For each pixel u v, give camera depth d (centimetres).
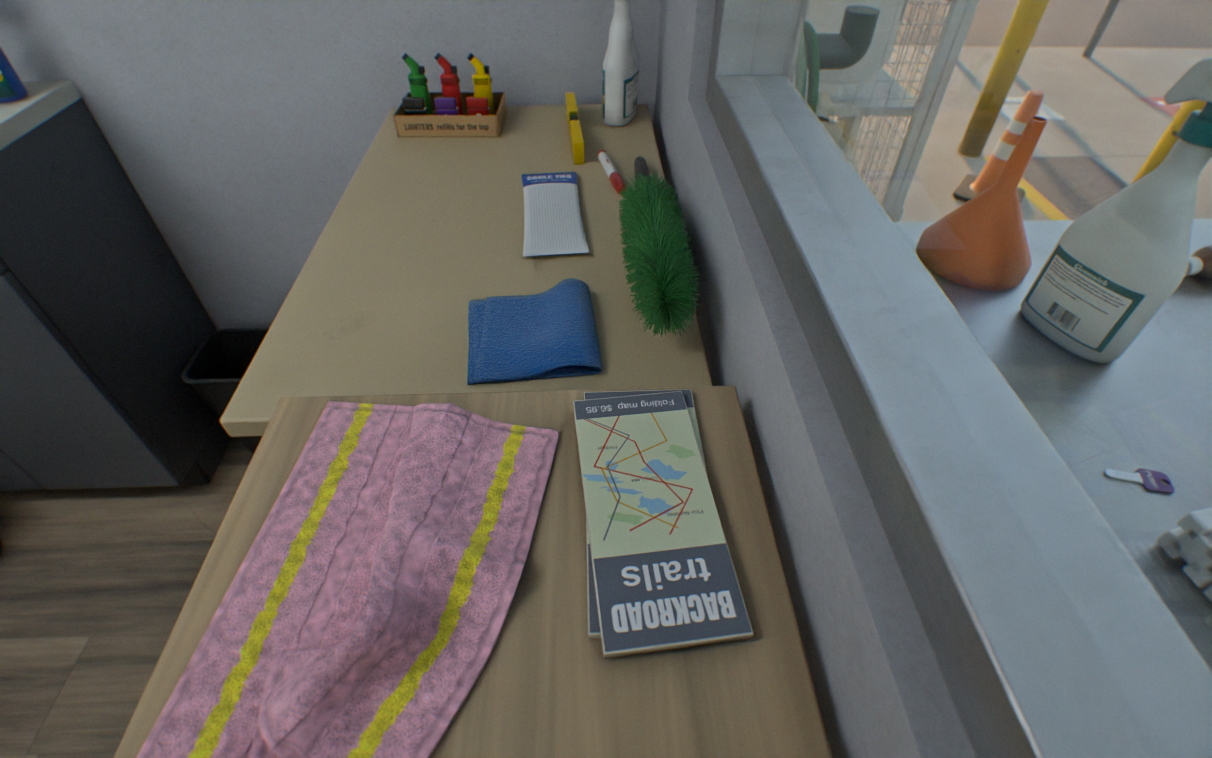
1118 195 53.9
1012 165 63.7
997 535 31.7
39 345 114.2
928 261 70.9
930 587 32.2
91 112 122.8
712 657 39.8
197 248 146.3
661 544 44.4
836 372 44.0
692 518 46.0
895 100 185.7
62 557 143.1
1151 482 49.2
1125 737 24.9
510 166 102.8
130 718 118.7
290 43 115.9
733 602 41.3
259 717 35.2
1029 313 63.5
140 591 137.4
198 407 155.1
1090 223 55.9
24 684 122.7
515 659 39.6
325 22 113.7
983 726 27.9
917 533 33.4
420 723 36.4
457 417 52.2
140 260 135.7
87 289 120.9
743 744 36.2
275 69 119.0
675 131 100.7
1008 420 37.5
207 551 144.8
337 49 117.0
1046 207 268.1
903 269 49.0
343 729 35.8
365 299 76.4
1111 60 418.3
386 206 93.0
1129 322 55.5
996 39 449.2
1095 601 29.1
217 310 159.7
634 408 53.9
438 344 70.5
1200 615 41.5
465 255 83.5
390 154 105.8
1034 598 29.2
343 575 43.2
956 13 161.7
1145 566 44.1
